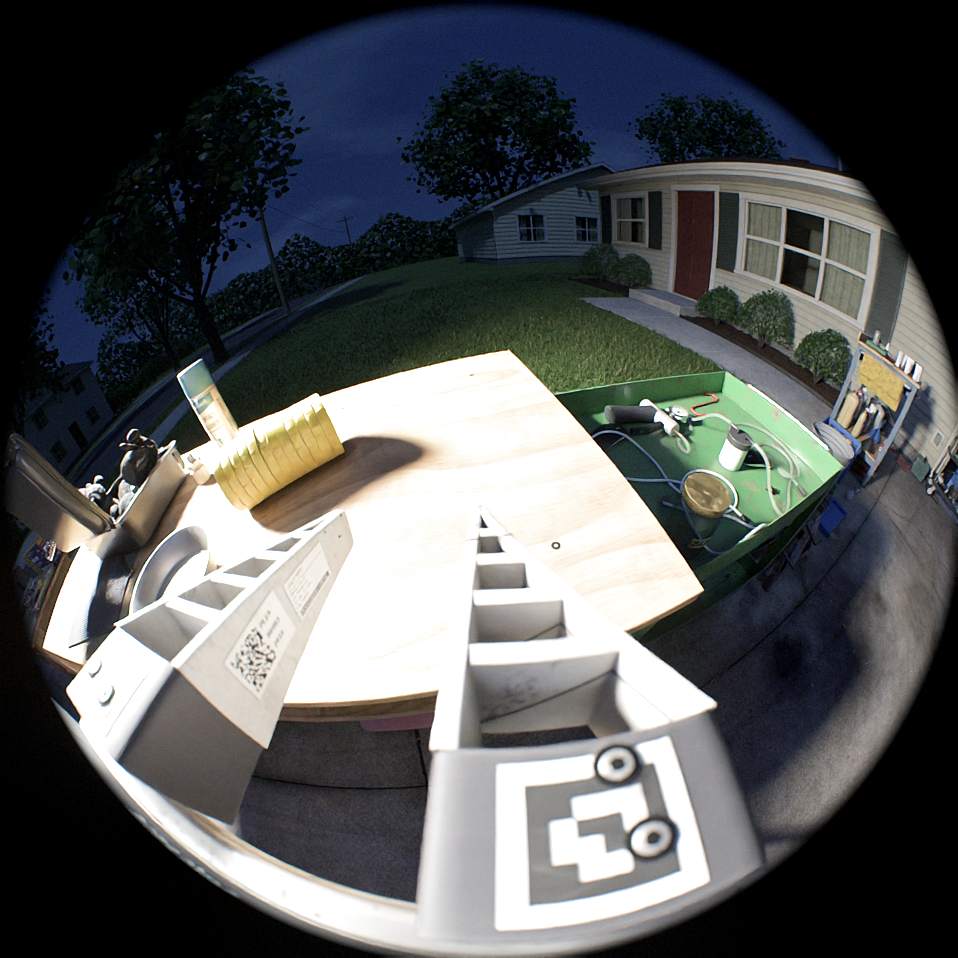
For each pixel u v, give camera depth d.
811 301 1.769
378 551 0.244
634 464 0.556
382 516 0.273
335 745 0.640
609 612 0.186
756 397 0.609
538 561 0.061
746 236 2.233
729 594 0.664
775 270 2.182
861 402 0.978
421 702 0.605
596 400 0.671
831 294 1.510
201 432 2.468
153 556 0.204
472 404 0.399
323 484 0.317
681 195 2.847
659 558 0.208
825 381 2.023
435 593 0.213
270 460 0.273
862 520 0.821
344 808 0.480
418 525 0.261
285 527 0.275
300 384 2.782
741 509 0.438
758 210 1.844
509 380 0.441
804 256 2.708
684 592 0.184
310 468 0.316
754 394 0.613
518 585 0.064
